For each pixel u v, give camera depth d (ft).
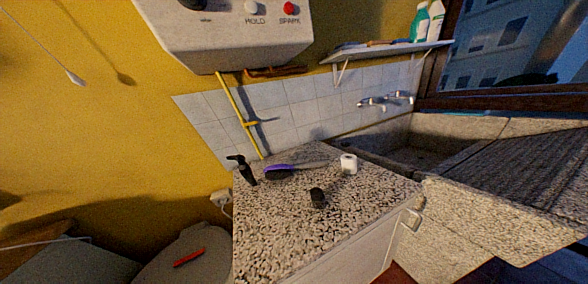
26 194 1.212
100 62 1.081
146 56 1.167
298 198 1.112
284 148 2.121
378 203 0.934
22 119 1.041
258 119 1.765
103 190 1.426
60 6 0.918
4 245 1.179
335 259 0.928
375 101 2.527
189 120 1.462
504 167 1.361
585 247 2.004
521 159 1.377
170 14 0.678
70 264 1.262
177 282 1.247
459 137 2.529
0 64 0.916
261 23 0.838
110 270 1.484
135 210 1.633
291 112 1.916
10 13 0.860
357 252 1.073
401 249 1.986
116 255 1.589
